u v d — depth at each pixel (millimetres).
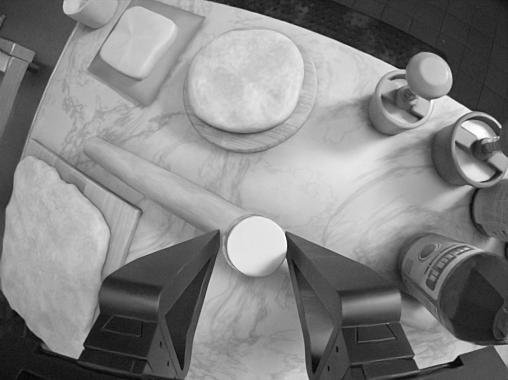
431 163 275
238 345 319
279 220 309
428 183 276
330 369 70
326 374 73
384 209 286
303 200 303
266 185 311
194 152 328
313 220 301
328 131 297
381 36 1103
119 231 333
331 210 298
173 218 334
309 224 302
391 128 257
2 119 327
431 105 225
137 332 62
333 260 96
